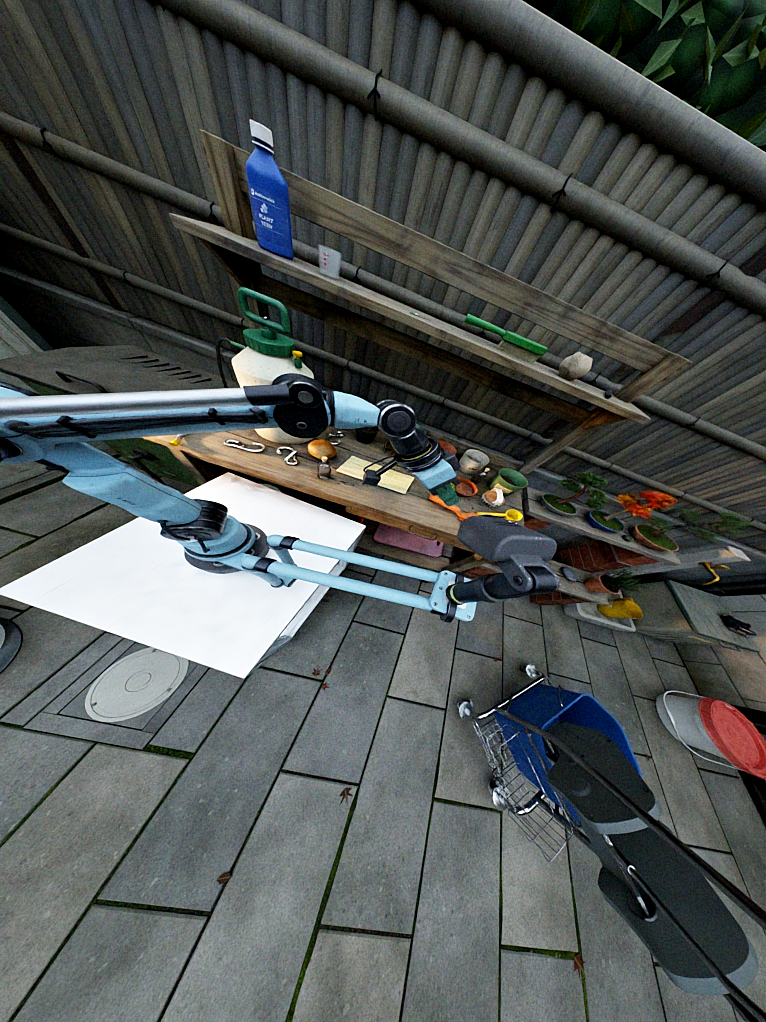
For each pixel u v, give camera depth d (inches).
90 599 16.86
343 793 30.85
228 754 30.16
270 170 16.13
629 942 29.93
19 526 39.13
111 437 7.95
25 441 7.18
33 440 7.29
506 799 30.15
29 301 39.31
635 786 21.27
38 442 7.42
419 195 21.55
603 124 17.10
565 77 15.79
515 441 42.53
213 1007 20.81
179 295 33.58
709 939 16.55
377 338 26.06
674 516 49.79
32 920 20.93
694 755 47.64
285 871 26.07
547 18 14.52
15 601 33.42
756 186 17.47
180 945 22.05
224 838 26.27
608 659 56.37
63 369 26.80
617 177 18.71
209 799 27.60
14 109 22.66
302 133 20.18
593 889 31.92
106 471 10.29
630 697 51.73
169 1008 20.30
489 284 20.48
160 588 18.49
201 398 6.15
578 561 53.79
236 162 17.86
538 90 16.53
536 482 49.09
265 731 32.40
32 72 20.58
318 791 30.38
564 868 32.40
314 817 28.98
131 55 18.96
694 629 51.13
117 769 27.09
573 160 18.43
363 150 20.24
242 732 31.72
